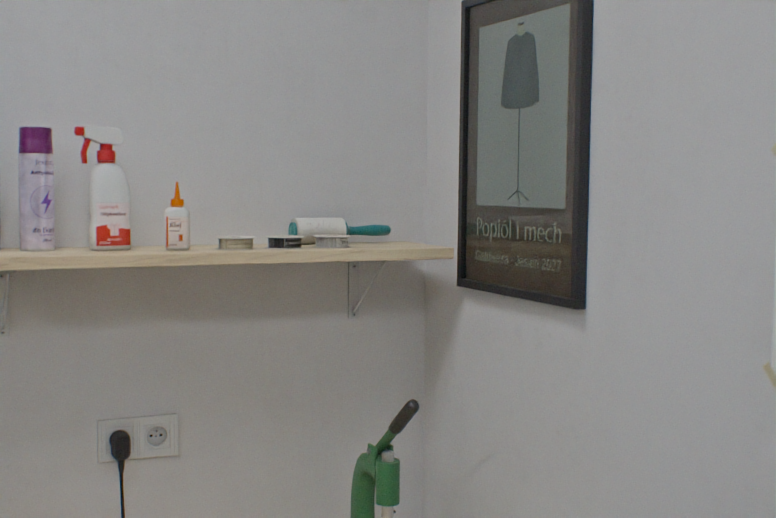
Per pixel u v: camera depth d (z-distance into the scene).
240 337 1.994
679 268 1.431
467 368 1.999
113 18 1.845
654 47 1.468
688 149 1.408
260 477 2.033
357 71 2.057
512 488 1.855
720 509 1.368
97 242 1.734
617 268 1.559
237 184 1.968
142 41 1.870
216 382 1.980
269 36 1.973
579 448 1.661
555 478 1.727
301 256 1.801
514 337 1.836
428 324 2.149
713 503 1.380
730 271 1.340
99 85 1.843
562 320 1.697
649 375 1.495
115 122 1.860
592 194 1.612
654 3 1.466
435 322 2.120
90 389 1.877
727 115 1.338
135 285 1.898
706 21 1.370
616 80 1.550
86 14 1.824
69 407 1.864
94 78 1.839
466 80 1.943
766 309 1.284
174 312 1.934
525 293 1.759
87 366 1.872
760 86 1.285
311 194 2.034
